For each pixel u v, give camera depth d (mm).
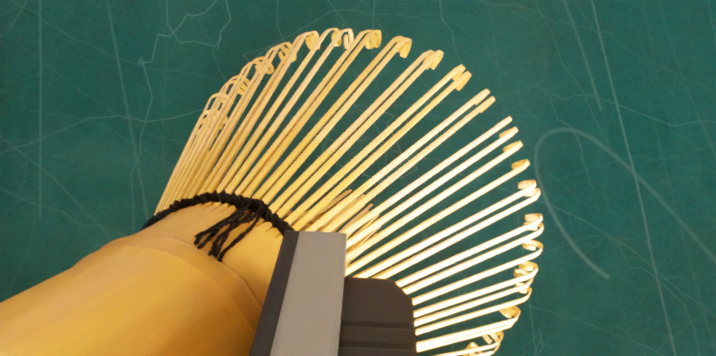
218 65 287
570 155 260
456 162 265
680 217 250
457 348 251
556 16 272
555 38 270
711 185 251
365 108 275
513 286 253
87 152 287
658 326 244
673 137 256
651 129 258
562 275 252
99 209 281
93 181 284
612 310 247
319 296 77
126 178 282
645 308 246
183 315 87
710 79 259
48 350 73
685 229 249
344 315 83
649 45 264
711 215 249
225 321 91
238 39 289
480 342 251
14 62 301
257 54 287
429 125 270
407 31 279
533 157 262
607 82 264
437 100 138
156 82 289
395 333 80
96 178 284
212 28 291
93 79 293
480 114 268
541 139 263
